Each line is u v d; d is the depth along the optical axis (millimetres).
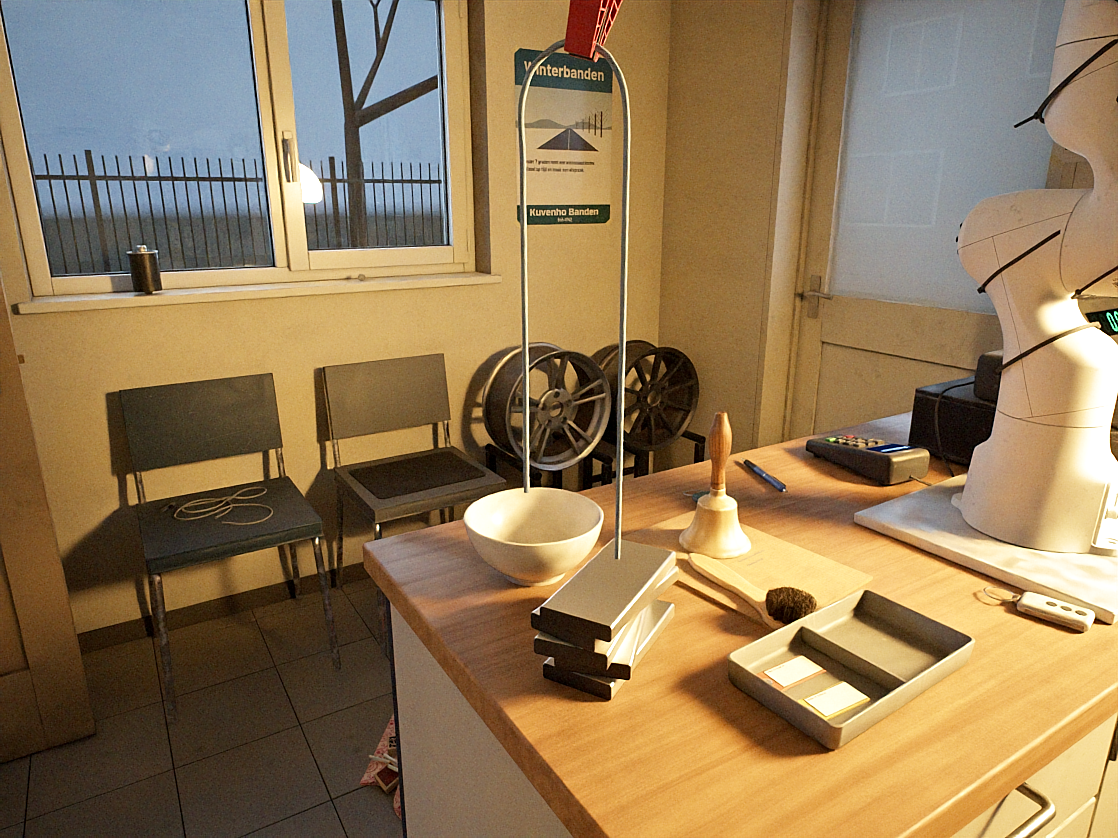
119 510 2240
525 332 529
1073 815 737
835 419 2676
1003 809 629
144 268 2110
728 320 2821
